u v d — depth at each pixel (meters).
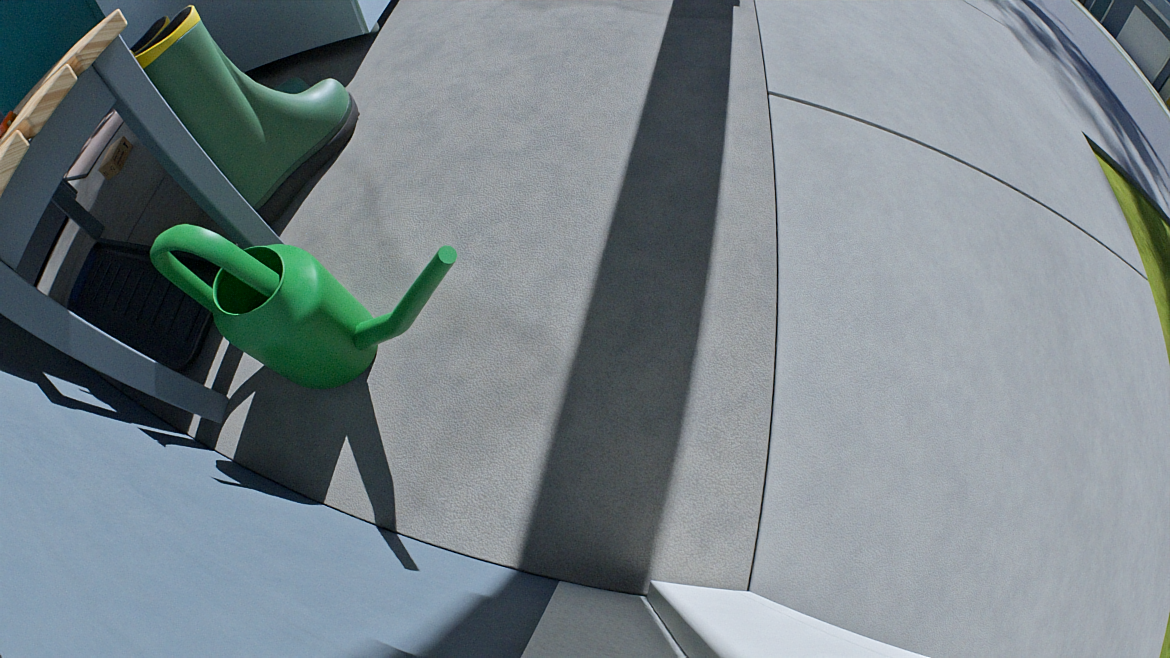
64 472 0.112
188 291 0.389
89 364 0.257
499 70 0.728
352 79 0.750
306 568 0.216
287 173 0.584
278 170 0.563
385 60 0.769
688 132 0.654
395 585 0.247
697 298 0.540
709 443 0.472
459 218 0.592
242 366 0.510
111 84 0.207
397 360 0.513
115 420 0.294
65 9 0.524
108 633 0.053
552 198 0.602
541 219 0.588
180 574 0.113
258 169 0.522
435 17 0.835
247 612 0.116
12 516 0.051
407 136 0.664
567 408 0.490
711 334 0.522
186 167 0.349
